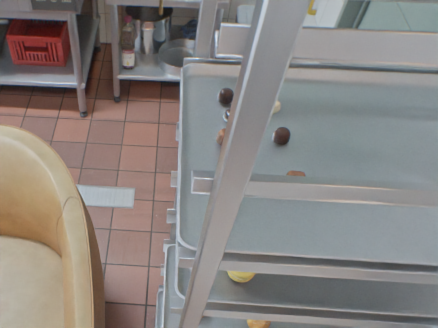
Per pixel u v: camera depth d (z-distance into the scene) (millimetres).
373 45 266
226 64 727
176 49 2538
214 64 713
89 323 1157
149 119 2475
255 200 575
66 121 2462
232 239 539
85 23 2626
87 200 2133
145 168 2259
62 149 2336
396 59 273
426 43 263
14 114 2495
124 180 2211
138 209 2106
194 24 2624
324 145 634
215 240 421
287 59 253
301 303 646
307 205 570
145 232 2028
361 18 1647
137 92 2611
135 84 2655
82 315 1158
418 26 1280
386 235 543
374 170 606
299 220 556
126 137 2390
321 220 556
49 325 1314
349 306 643
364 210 566
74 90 2620
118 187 2181
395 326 618
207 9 654
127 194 2155
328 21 1797
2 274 1382
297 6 227
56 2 1901
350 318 612
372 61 276
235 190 355
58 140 2375
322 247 533
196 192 399
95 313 1198
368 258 502
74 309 1165
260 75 263
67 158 2298
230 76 721
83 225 1246
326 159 618
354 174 602
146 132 2413
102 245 1986
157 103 2554
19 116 2485
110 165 2270
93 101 2562
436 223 554
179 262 509
